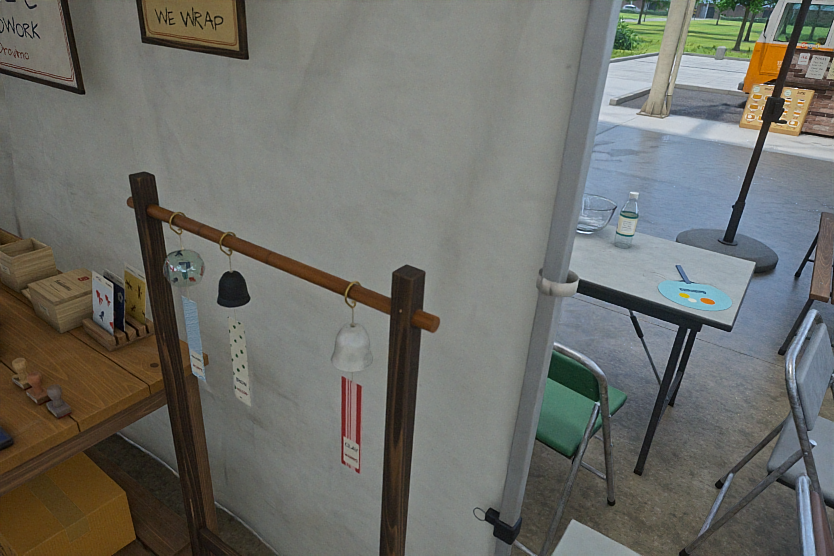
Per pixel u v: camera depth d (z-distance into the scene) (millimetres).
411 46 897
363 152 1032
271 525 1672
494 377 999
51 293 1363
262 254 856
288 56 1071
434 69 891
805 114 8206
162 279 1069
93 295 1354
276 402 1450
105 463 1718
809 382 1450
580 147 734
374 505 1360
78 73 1322
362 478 1350
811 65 8205
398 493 853
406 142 972
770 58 9913
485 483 1093
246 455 1632
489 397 1019
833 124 8290
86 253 1780
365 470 1335
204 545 1369
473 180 915
